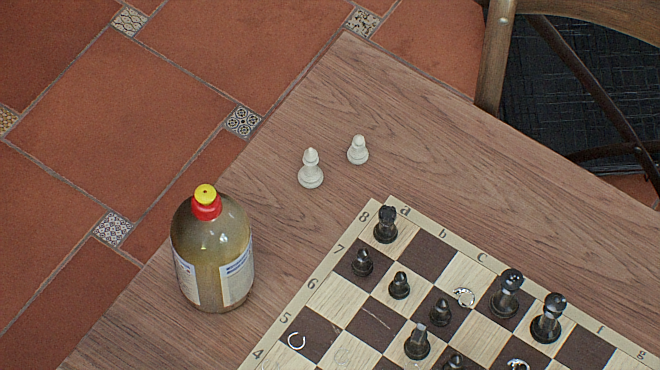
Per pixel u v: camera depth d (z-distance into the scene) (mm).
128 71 2745
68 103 2709
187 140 2673
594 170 2610
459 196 1784
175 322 1698
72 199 2611
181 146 2667
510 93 2651
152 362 1673
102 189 2622
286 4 2825
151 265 1733
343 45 1890
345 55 1882
